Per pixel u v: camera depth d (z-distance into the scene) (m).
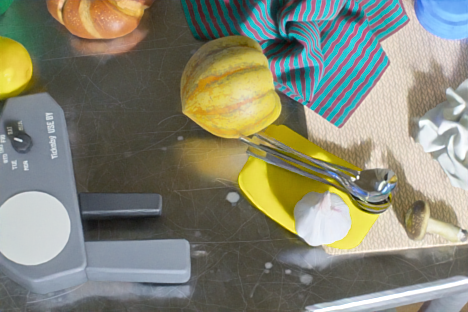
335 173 0.992
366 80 1.052
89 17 1.040
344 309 0.970
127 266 0.933
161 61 1.058
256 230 0.991
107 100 1.038
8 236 0.932
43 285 0.931
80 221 0.946
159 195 0.968
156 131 1.027
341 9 1.080
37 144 0.970
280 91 1.050
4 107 0.985
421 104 1.047
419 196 1.008
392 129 1.035
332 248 0.983
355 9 1.075
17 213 0.941
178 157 1.017
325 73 1.054
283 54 1.052
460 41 1.079
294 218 0.989
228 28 1.061
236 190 1.006
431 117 1.026
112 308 0.955
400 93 1.051
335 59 1.059
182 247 0.942
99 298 0.958
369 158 1.021
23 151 0.961
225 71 0.954
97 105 1.035
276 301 0.965
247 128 0.974
